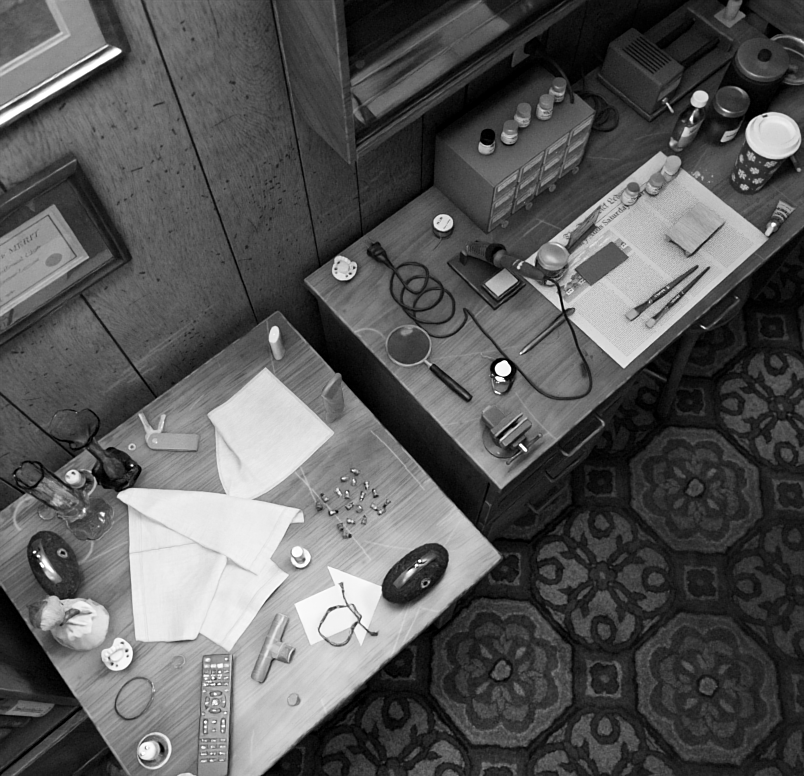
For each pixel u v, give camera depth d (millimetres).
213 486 1407
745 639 2031
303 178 1348
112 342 1316
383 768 1924
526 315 1518
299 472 1416
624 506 2159
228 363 1494
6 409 1256
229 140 1157
